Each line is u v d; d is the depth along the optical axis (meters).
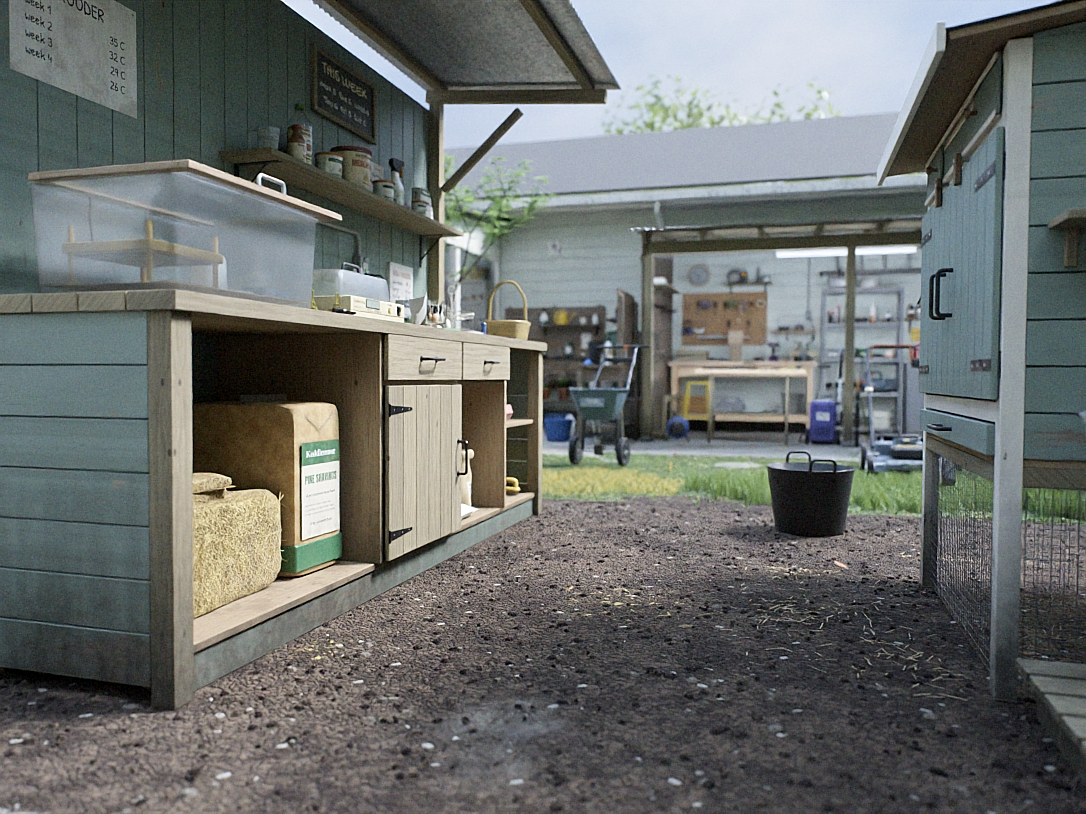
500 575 2.869
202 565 1.969
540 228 11.571
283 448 2.328
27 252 2.026
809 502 3.578
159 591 1.695
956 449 2.225
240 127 2.798
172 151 2.494
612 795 1.355
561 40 3.454
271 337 2.632
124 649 1.726
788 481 3.613
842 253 9.330
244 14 2.809
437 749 1.526
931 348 2.518
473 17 3.362
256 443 2.356
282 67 3.021
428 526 2.828
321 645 2.112
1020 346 1.736
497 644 2.127
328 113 3.288
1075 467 1.717
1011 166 1.731
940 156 2.459
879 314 10.332
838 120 14.019
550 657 2.020
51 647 1.782
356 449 2.556
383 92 3.764
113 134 2.278
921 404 9.815
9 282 1.981
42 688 1.812
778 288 10.672
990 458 1.854
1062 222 1.634
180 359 1.694
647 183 10.904
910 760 1.492
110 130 2.267
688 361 10.551
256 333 2.570
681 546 3.380
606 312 11.337
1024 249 1.728
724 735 1.592
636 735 1.590
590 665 1.976
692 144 13.453
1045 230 1.716
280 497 2.335
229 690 1.806
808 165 10.775
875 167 10.183
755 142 12.922
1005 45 1.775
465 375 3.129
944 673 1.934
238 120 2.787
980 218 1.883
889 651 2.089
